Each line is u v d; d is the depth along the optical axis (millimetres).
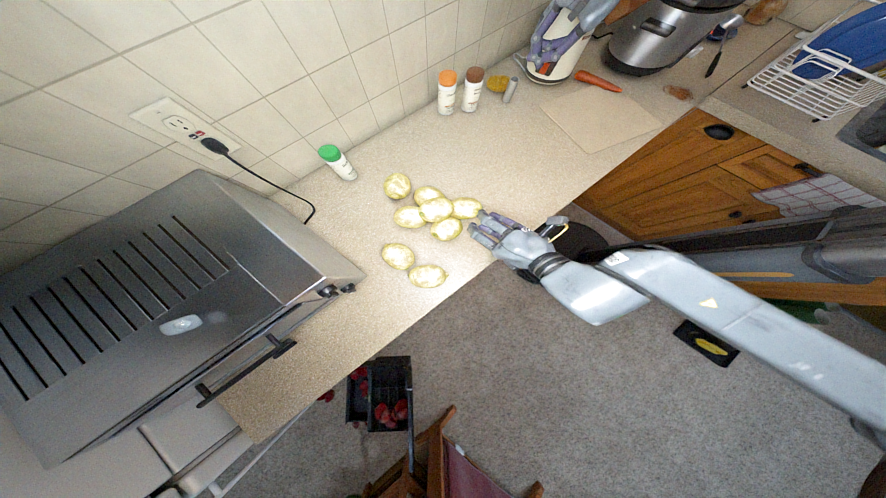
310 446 1157
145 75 266
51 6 199
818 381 166
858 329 1318
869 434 188
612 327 1317
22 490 249
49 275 300
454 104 627
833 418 1196
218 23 267
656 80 653
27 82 222
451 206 440
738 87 647
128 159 321
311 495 1103
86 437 251
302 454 1147
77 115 259
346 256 509
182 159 363
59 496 260
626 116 613
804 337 166
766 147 671
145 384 265
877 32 504
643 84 649
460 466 974
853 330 1316
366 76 442
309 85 390
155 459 332
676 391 1229
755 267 474
